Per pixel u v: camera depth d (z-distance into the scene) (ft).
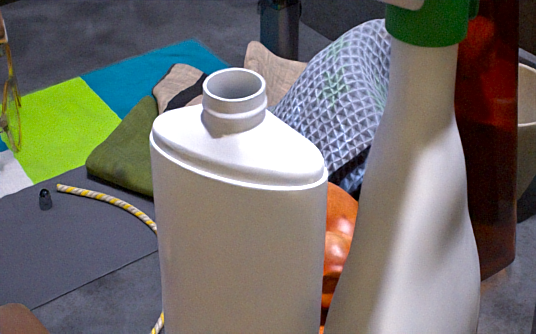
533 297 1.807
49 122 2.407
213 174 1.128
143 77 2.640
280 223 1.122
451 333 1.127
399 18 1.004
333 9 2.827
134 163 2.133
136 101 2.511
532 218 2.044
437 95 1.034
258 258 1.148
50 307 1.771
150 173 2.094
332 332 1.105
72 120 2.417
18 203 2.076
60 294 1.800
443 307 1.105
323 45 2.848
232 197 1.123
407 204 1.053
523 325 1.735
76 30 2.945
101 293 1.810
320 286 1.190
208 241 1.168
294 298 1.171
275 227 1.125
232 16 3.046
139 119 2.319
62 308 1.769
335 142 1.913
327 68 1.988
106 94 2.547
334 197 1.678
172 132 1.163
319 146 1.942
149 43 2.855
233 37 2.896
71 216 2.033
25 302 1.777
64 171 2.196
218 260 1.171
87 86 2.590
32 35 2.912
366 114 1.876
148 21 3.008
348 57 1.961
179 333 1.275
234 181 1.116
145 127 2.303
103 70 2.680
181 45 2.834
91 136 2.343
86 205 2.072
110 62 2.735
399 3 0.916
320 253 1.162
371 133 1.855
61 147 2.295
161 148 1.178
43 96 2.536
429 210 1.055
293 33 2.491
